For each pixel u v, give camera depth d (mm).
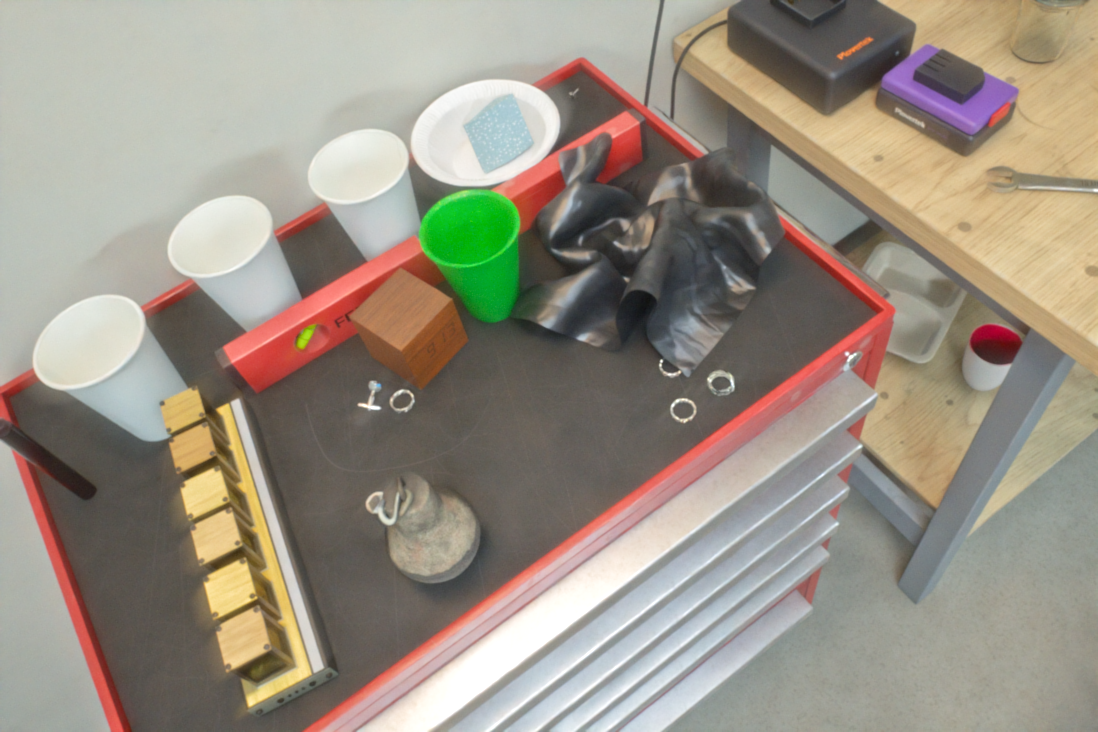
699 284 764
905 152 941
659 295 703
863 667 1508
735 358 756
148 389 728
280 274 782
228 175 861
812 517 898
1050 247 851
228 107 815
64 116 735
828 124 978
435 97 946
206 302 867
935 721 1448
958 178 912
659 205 774
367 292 794
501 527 696
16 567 1032
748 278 786
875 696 1480
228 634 601
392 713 659
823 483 837
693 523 712
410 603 671
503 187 831
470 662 673
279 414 783
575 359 775
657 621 858
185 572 709
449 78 941
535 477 717
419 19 873
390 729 653
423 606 669
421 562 628
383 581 684
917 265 1628
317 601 681
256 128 846
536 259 845
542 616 685
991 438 1085
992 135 935
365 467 742
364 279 789
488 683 662
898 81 939
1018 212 879
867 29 967
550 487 710
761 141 1190
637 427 730
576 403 751
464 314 819
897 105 953
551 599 692
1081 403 1461
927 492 1409
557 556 667
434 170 873
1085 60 983
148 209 834
